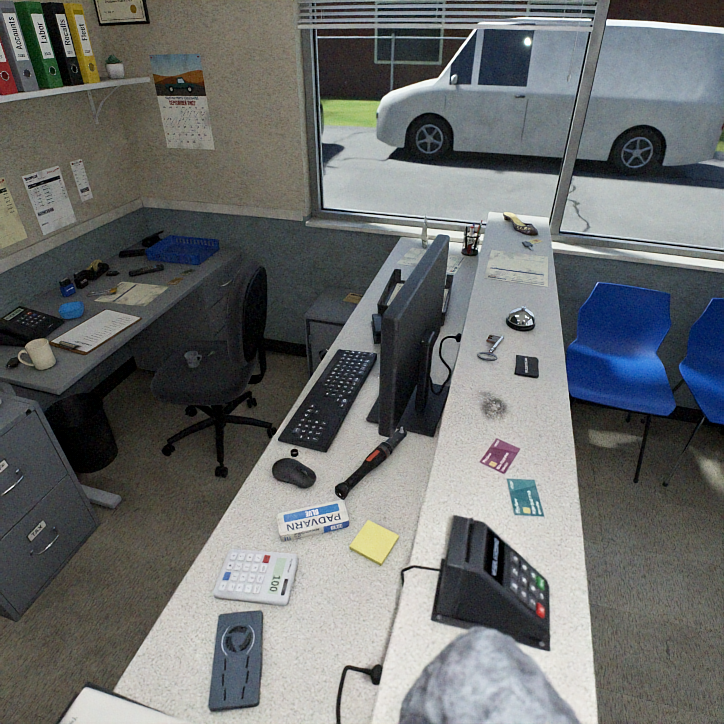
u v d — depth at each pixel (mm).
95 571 1858
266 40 2125
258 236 2720
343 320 2430
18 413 1584
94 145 2403
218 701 708
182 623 833
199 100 2366
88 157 2381
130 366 2950
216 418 2412
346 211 2608
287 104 2262
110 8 2214
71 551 1898
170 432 2531
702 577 1834
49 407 2206
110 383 2804
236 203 2640
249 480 1110
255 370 3002
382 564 933
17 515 1624
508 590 618
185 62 2277
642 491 2201
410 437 1231
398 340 937
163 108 2442
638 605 1747
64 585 1805
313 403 1323
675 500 2154
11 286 2097
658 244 2242
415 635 659
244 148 2447
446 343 1605
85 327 1993
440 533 798
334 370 1447
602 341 2352
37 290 2231
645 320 2245
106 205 2553
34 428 1644
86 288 2316
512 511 834
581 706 581
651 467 2325
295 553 953
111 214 2583
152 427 2562
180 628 825
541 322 1387
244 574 895
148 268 2469
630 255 2206
